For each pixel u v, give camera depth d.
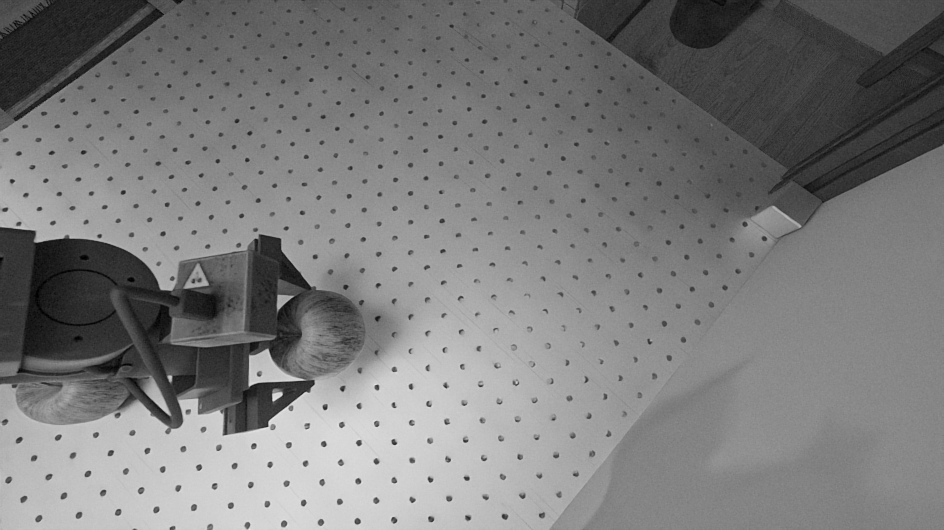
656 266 0.440
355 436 0.407
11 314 0.164
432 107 0.491
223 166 0.479
